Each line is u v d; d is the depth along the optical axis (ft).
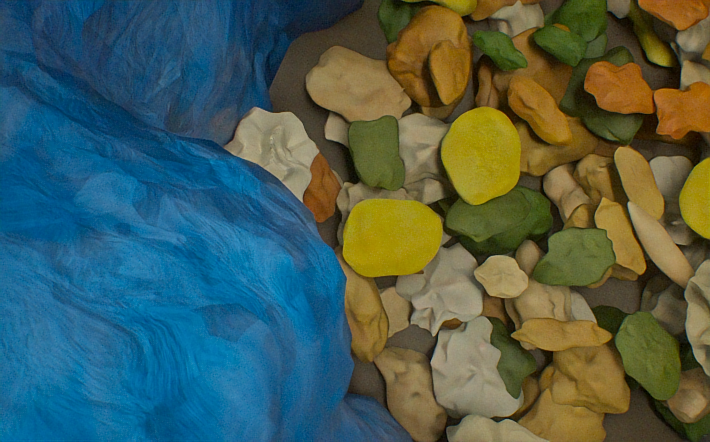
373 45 1.510
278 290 0.708
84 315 0.549
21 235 0.584
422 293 1.400
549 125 1.343
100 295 0.586
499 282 1.303
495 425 1.250
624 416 1.430
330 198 1.436
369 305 1.362
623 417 1.430
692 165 1.447
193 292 0.643
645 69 1.493
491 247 1.416
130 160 0.724
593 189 1.404
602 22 1.431
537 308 1.354
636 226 1.322
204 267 0.664
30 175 0.625
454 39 1.411
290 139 1.309
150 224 0.678
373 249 1.307
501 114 1.352
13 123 0.636
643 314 1.321
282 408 0.683
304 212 0.834
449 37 1.411
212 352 0.609
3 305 0.528
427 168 1.390
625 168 1.350
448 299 1.384
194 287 0.646
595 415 1.377
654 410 1.431
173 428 0.559
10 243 0.567
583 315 1.409
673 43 1.448
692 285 1.268
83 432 0.503
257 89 1.448
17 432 0.477
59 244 0.601
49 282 0.561
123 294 0.598
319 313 0.749
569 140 1.346
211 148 0.832
